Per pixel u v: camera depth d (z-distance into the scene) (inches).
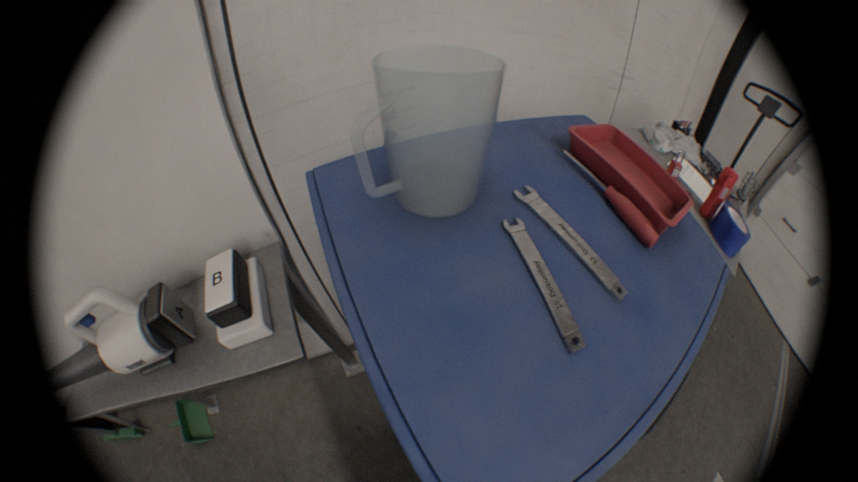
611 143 15.57
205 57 7.27
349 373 41.58
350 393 39.92
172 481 19.95
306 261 26.14
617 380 7.02
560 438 6.14
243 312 13.10
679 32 18.17
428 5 12.65
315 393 39.37
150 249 12.38
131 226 10.09
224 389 36.90
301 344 15.14
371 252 10.11
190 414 31.28
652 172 13.19
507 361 7.78
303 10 9.74
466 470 5.79
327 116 16.64
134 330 8.80
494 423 6.64
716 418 26.55
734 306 44.06
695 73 28.37
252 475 27.37
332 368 42.30
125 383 9.77
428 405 7.02
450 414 6.85
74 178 4.98
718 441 22.84
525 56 18.57
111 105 4.84
